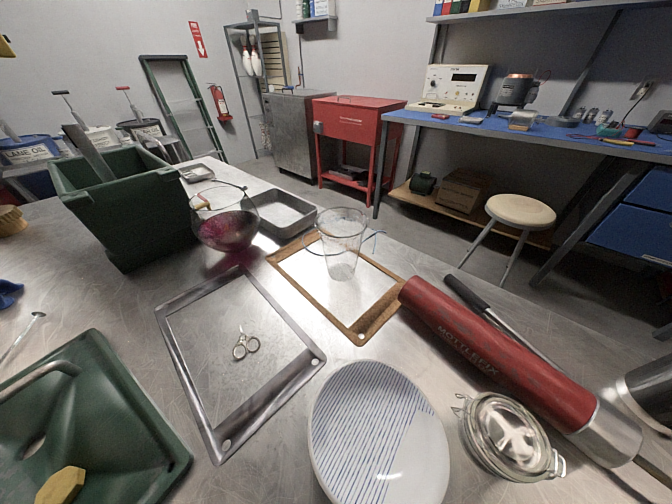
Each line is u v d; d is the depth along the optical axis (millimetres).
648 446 246
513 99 1357
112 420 259
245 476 232
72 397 277
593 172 1471
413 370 311
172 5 2188
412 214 2232
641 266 1581
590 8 1108
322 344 340
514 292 1477
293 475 232
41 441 253
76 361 310
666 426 246
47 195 1857
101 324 368
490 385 295
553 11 1182
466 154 1949
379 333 353
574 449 245
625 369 308
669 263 1039
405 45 1834
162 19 2178
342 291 418
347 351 332
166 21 2204
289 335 352
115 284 435
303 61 2537
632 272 1606
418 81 1904
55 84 1878
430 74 1697
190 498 220
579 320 1314
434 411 240
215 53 2606
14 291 422
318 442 233
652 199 976
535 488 223
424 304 337
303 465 238
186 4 2257
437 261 478
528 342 316
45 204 686
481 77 1518
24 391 282
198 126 2791
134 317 378
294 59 2602
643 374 264
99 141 1938
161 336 351
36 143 1705
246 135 3292
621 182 1018
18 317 379
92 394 279
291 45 2532
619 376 298
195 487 226
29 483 219
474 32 1537
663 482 204
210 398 286
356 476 223
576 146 1041
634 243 1082
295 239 540
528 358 265
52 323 370
